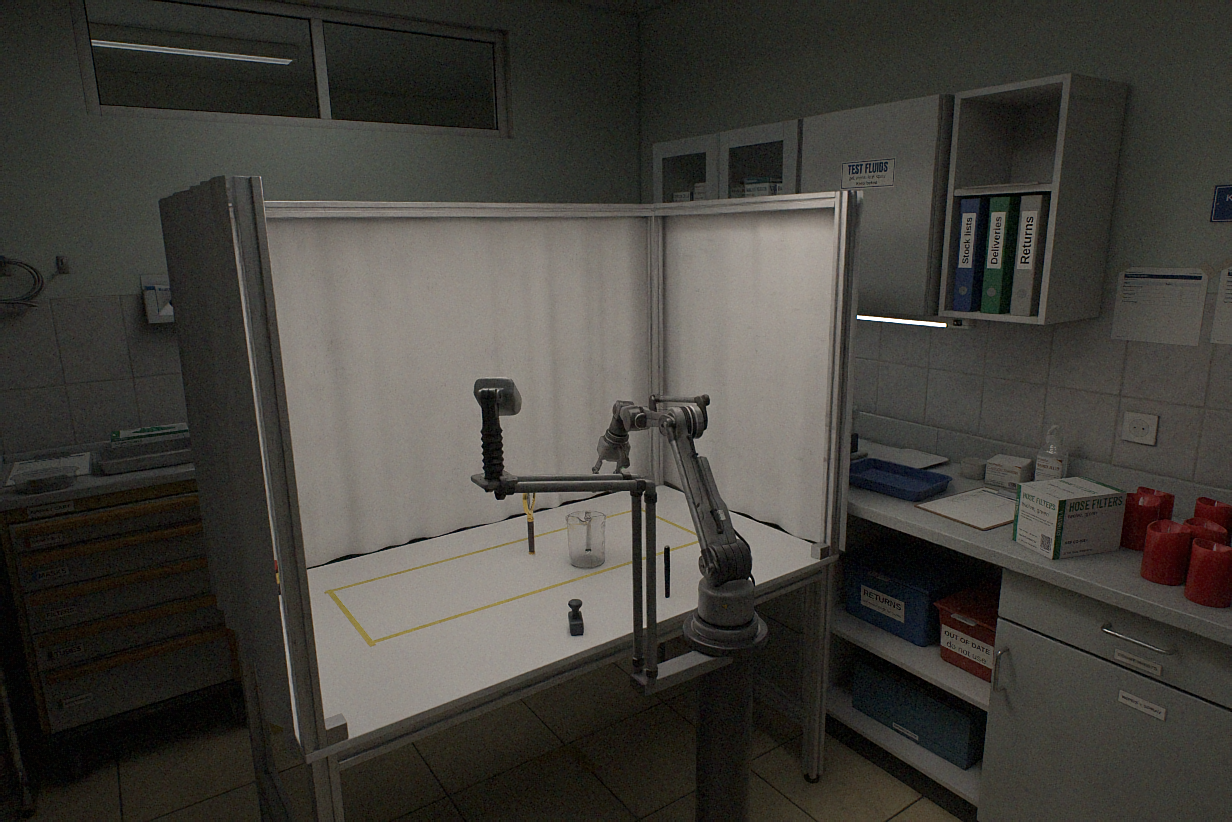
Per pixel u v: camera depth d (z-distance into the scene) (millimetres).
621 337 2727
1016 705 1954
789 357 2303
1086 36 2131
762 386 2415
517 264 2437
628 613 1914
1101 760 1796
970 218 2165
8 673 2591
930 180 2202
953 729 2278
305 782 2448
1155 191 2048
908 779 2374
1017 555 1865
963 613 2201
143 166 2706
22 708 2720
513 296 2455
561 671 1748
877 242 2377
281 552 1320
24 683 2781
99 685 2449
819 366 2226
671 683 1432
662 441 2846
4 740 2402
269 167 2929
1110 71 2095
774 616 2653
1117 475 2202
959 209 2224
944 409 2653
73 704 2415
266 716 1510
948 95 2164
